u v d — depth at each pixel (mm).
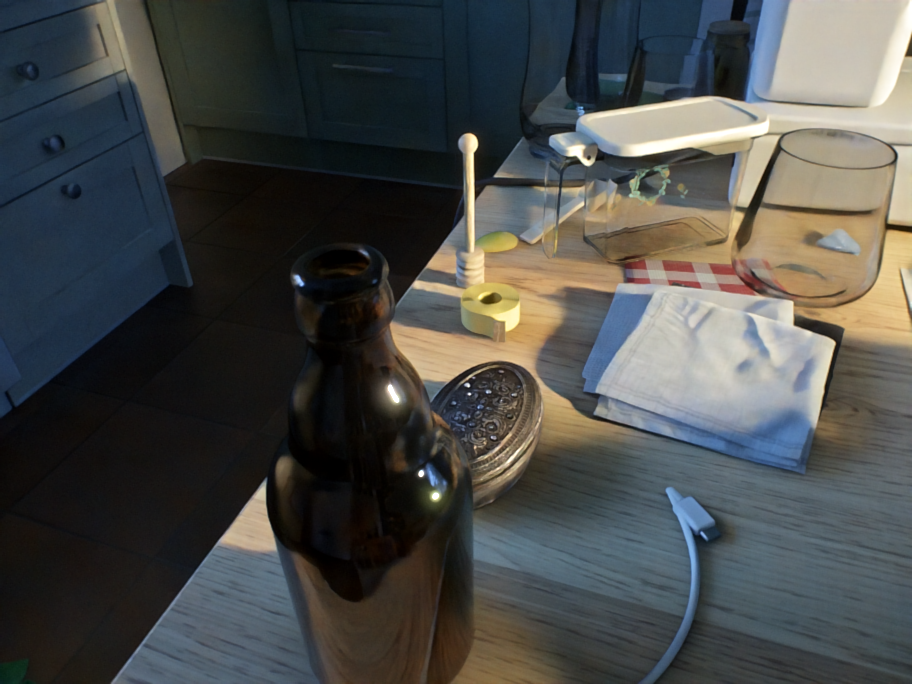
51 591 1214
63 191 1542
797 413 387
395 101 2284
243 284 1993
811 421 381
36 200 1487
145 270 1911
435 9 2072
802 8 523
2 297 1452
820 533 342
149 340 1792
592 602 316
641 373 423
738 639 300
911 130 525
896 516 348
